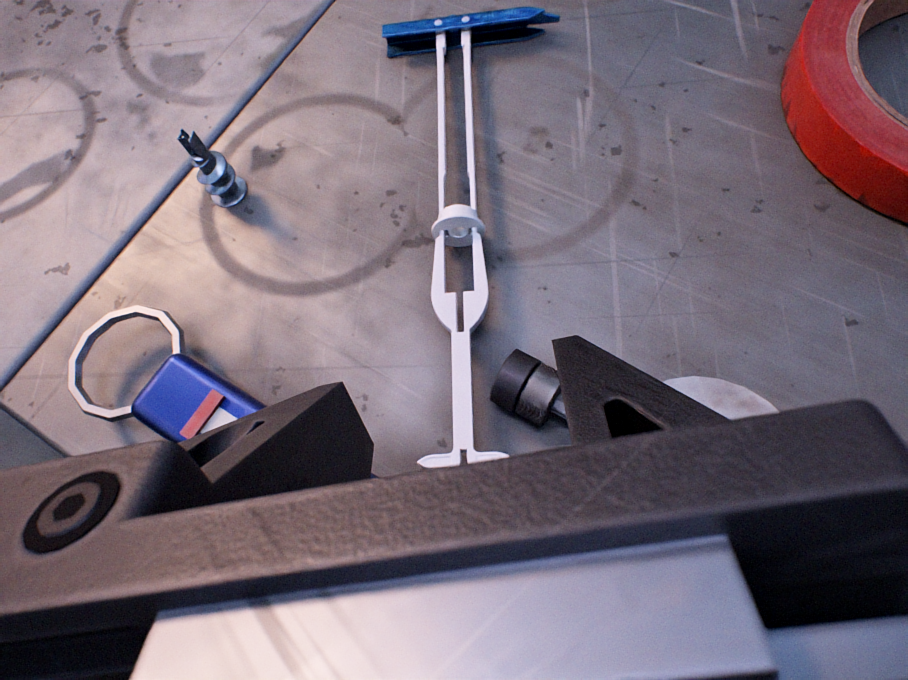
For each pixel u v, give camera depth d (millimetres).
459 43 228
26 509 54
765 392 168
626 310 182
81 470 56
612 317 182
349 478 96
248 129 228
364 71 231
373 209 207
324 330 192
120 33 256
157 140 231
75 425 191
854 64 182
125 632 53
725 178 194
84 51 255
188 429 160
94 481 54
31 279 214
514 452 170
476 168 208
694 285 182
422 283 194
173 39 251
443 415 177
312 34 242
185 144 193
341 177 214
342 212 208
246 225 211
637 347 177
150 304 204
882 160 169
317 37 241
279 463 75
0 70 257
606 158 203
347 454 97
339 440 95
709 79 209
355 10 244
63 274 213
